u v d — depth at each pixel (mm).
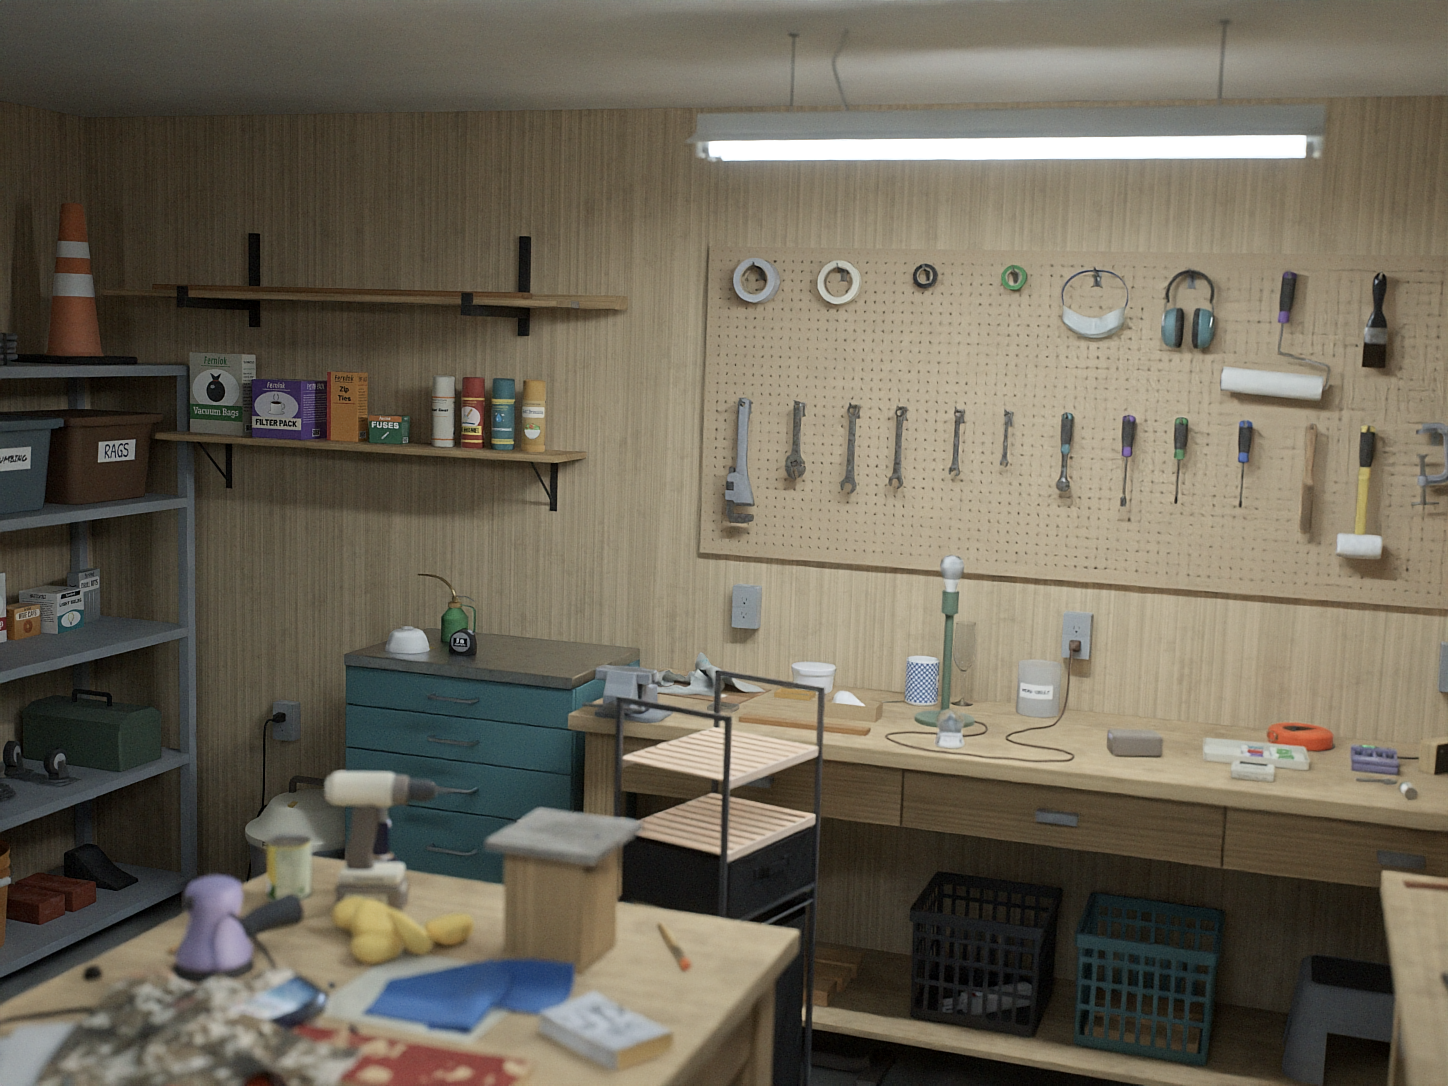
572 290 4670
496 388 4645
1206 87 3881
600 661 4503
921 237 4328
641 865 3575
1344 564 4048
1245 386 4008
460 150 4738
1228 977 4268
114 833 5406
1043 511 4276
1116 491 4210
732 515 4495
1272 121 3044
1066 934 4396
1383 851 3522
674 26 3328
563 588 4777
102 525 5292
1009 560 4319
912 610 4442
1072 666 4316
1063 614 4264
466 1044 2367
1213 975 3842
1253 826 3615
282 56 3856
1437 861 3498
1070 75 3772
